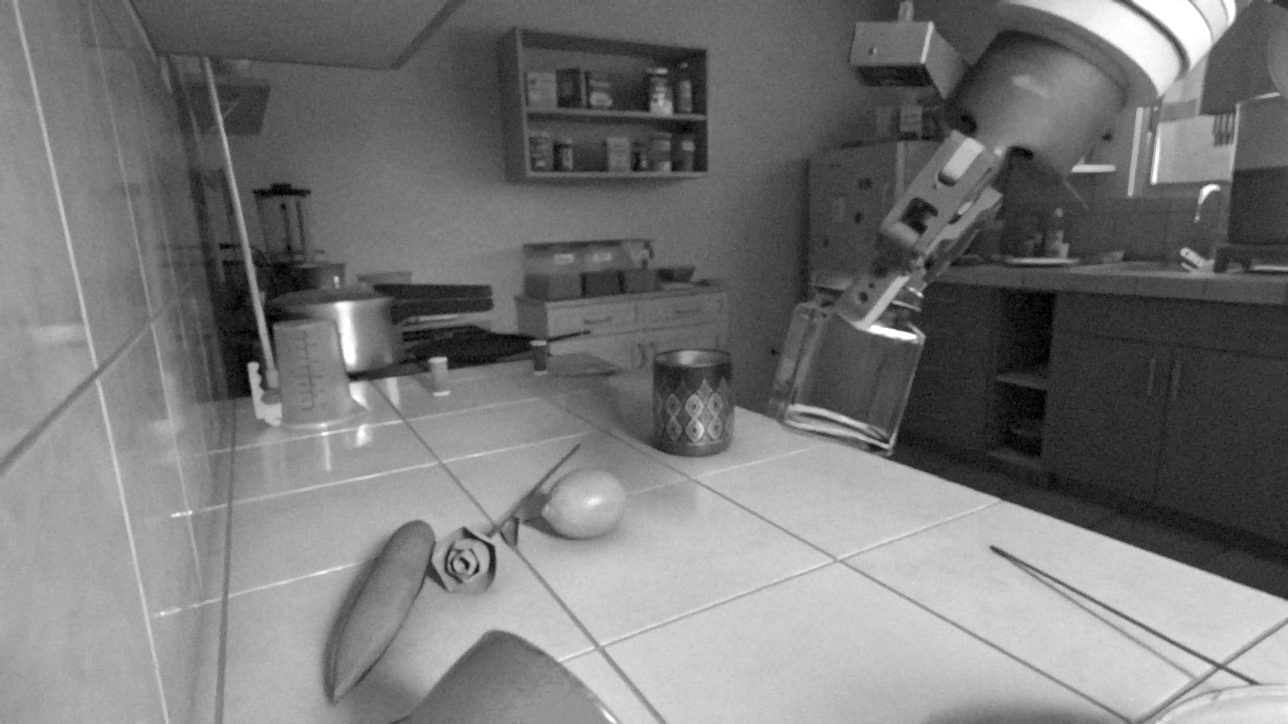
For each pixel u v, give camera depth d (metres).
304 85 2.560
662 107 3.088
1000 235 3.310
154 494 0.364
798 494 0.643
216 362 1.016
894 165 3.186
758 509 0.614
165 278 0.559
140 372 0.378
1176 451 2.411
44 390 0.211
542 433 0.856
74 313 0.260
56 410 0.226
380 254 2.783
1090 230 3.094
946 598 0.465
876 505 0.614
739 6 3.415
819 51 3.704
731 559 0.526
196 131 1.922
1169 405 2.410
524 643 0.253
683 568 0.515
